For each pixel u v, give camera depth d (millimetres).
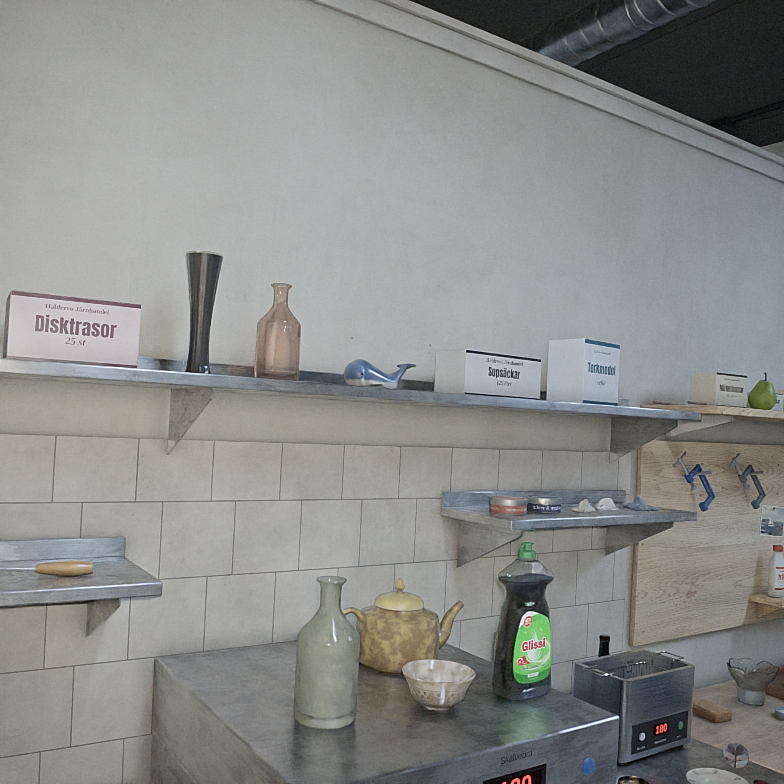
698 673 2445
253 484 1607
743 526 2544
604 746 1279
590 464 2154
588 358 1890
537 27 3515
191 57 1543
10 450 1354
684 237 2403
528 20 3458
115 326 1271
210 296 1399
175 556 1516
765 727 2118
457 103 1913
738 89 4016
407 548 1817
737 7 3234
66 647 1403
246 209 1609
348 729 1192
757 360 2621
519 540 2010
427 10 1829
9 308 1198
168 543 1509
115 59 1461
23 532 1365
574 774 1240
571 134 2132
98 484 1437
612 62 3811
